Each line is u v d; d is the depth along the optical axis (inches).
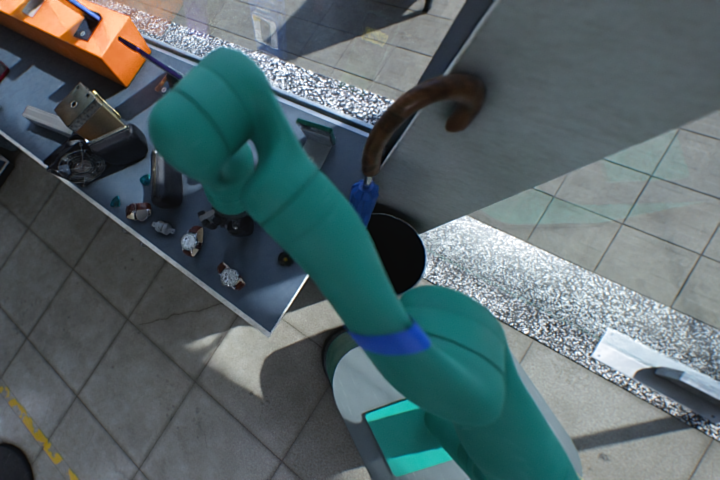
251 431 39.94
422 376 8.12
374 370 27.58
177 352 45.22
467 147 13.54
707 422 28.73
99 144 24.61
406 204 22.28
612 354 31.60
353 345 29.79
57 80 33.71
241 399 41.18
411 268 24.62
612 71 8.01
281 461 38.21
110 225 53.94
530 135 11.14
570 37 7.88
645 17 6.78
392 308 7.71
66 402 48.62
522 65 9.17
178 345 45.41
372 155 12.69
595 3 7.05
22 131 33.48
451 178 16.27
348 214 7.76
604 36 7.47
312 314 41.00
